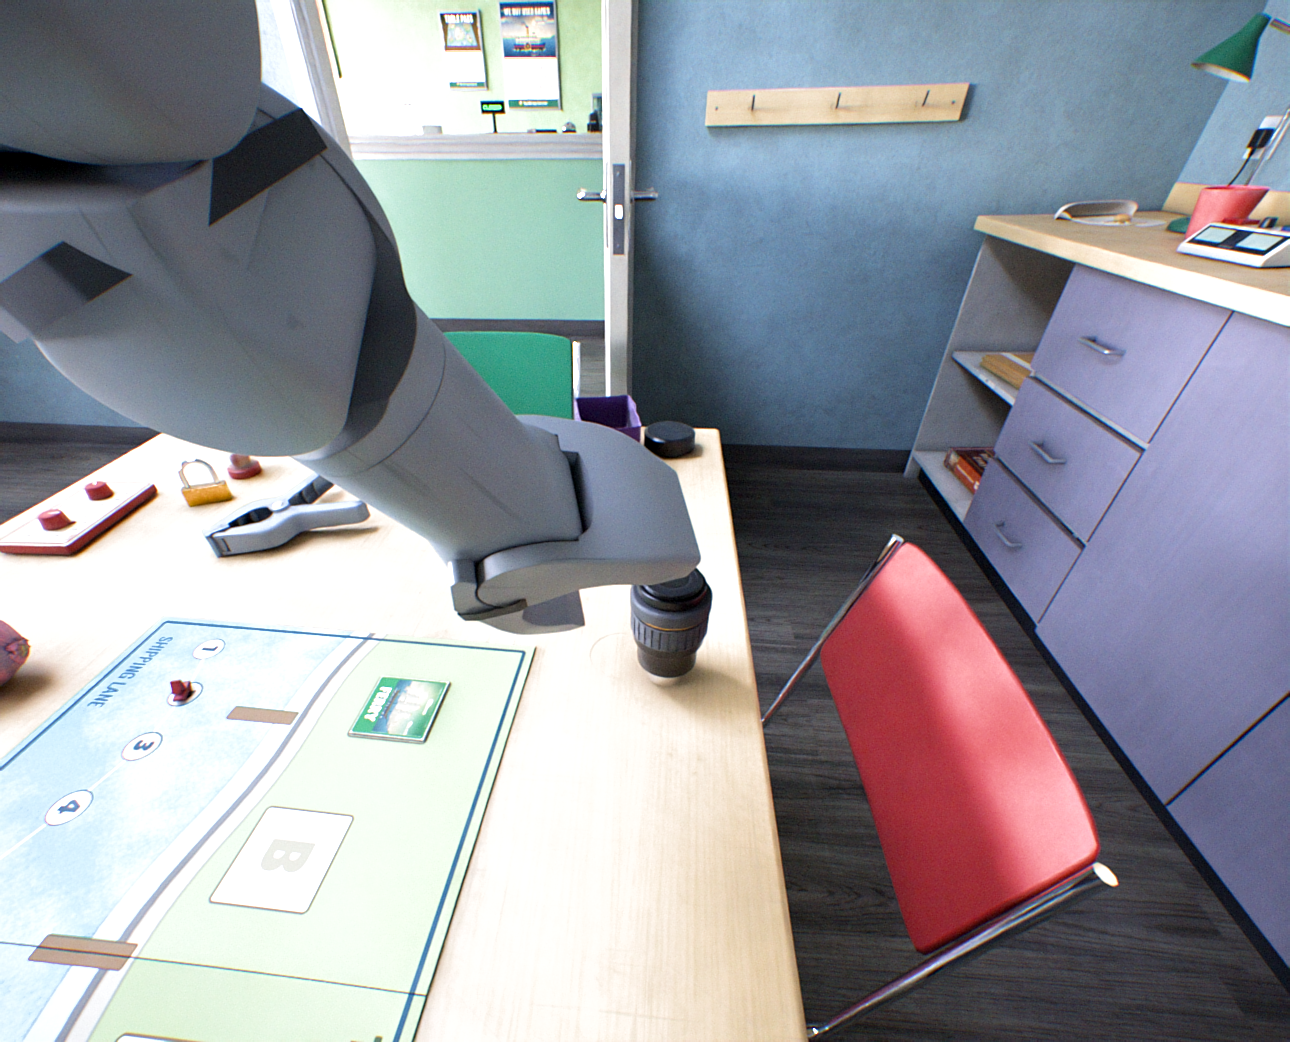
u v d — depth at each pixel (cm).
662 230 196.5
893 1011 94.8
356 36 464.3
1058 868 38.2
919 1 159.8
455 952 34.0
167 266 11.1
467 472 20.7
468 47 461.0
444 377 18.6
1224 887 107.8
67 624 57.0
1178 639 110.6
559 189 347.7
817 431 234.9
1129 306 126.3
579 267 372.6
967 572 187.8
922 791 51.8
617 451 29.6
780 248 196.9
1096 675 129.7
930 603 57.0
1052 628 144.3
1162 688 113.5
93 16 8.0
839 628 70.8
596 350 377.5
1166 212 178.5
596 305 385.8
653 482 30.5
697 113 177.1
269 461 85.0
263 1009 31.7
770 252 197.8
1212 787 103.3
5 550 65.8
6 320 12.3
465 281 383.3
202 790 42.2
